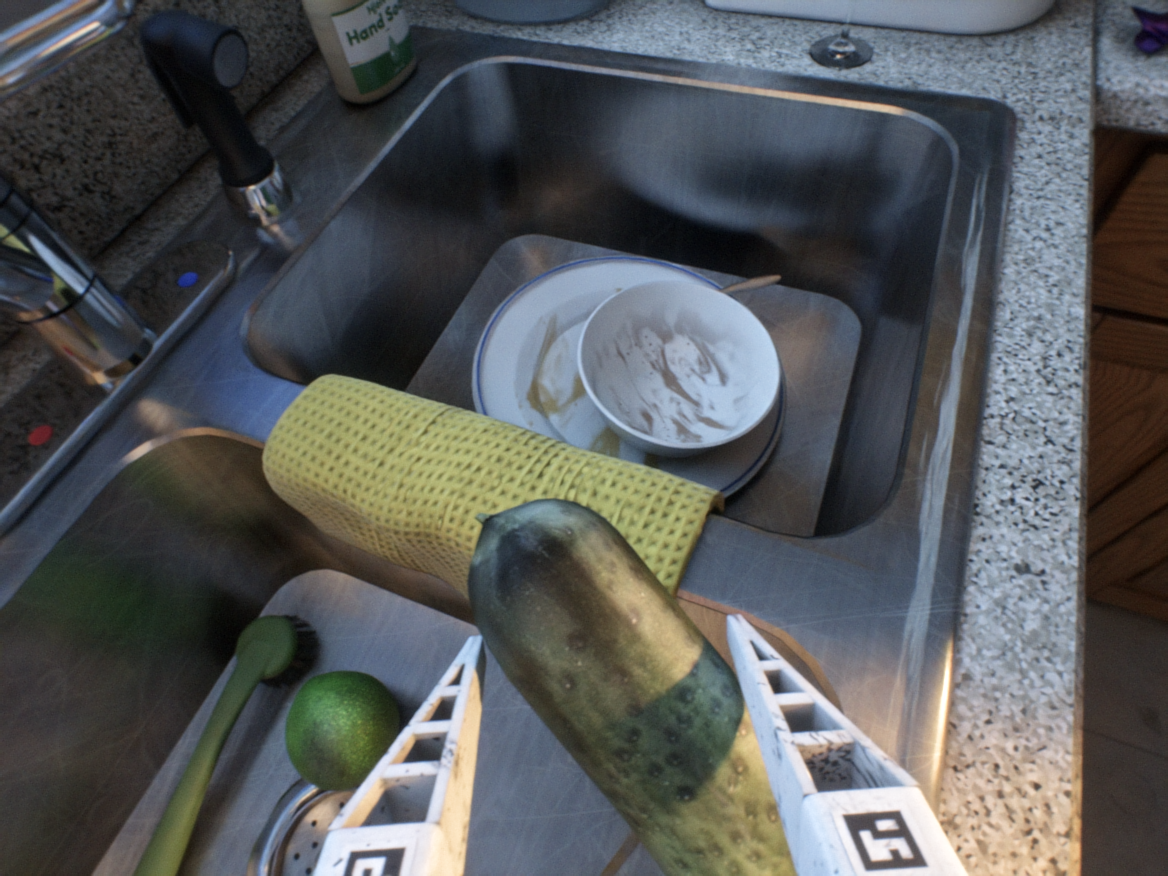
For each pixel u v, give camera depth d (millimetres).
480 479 325
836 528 436
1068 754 254
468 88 566
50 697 364
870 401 462
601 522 198
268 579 497
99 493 363
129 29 441
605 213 645
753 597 294
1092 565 967
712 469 517
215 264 431
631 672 183
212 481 409
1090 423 760
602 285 603
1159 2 517
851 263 581
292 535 475
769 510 511
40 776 370
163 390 391
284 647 453
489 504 319
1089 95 464
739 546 308
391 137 508
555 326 587
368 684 405
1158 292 606
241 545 461
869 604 288
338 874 131
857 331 589
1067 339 356
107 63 435
